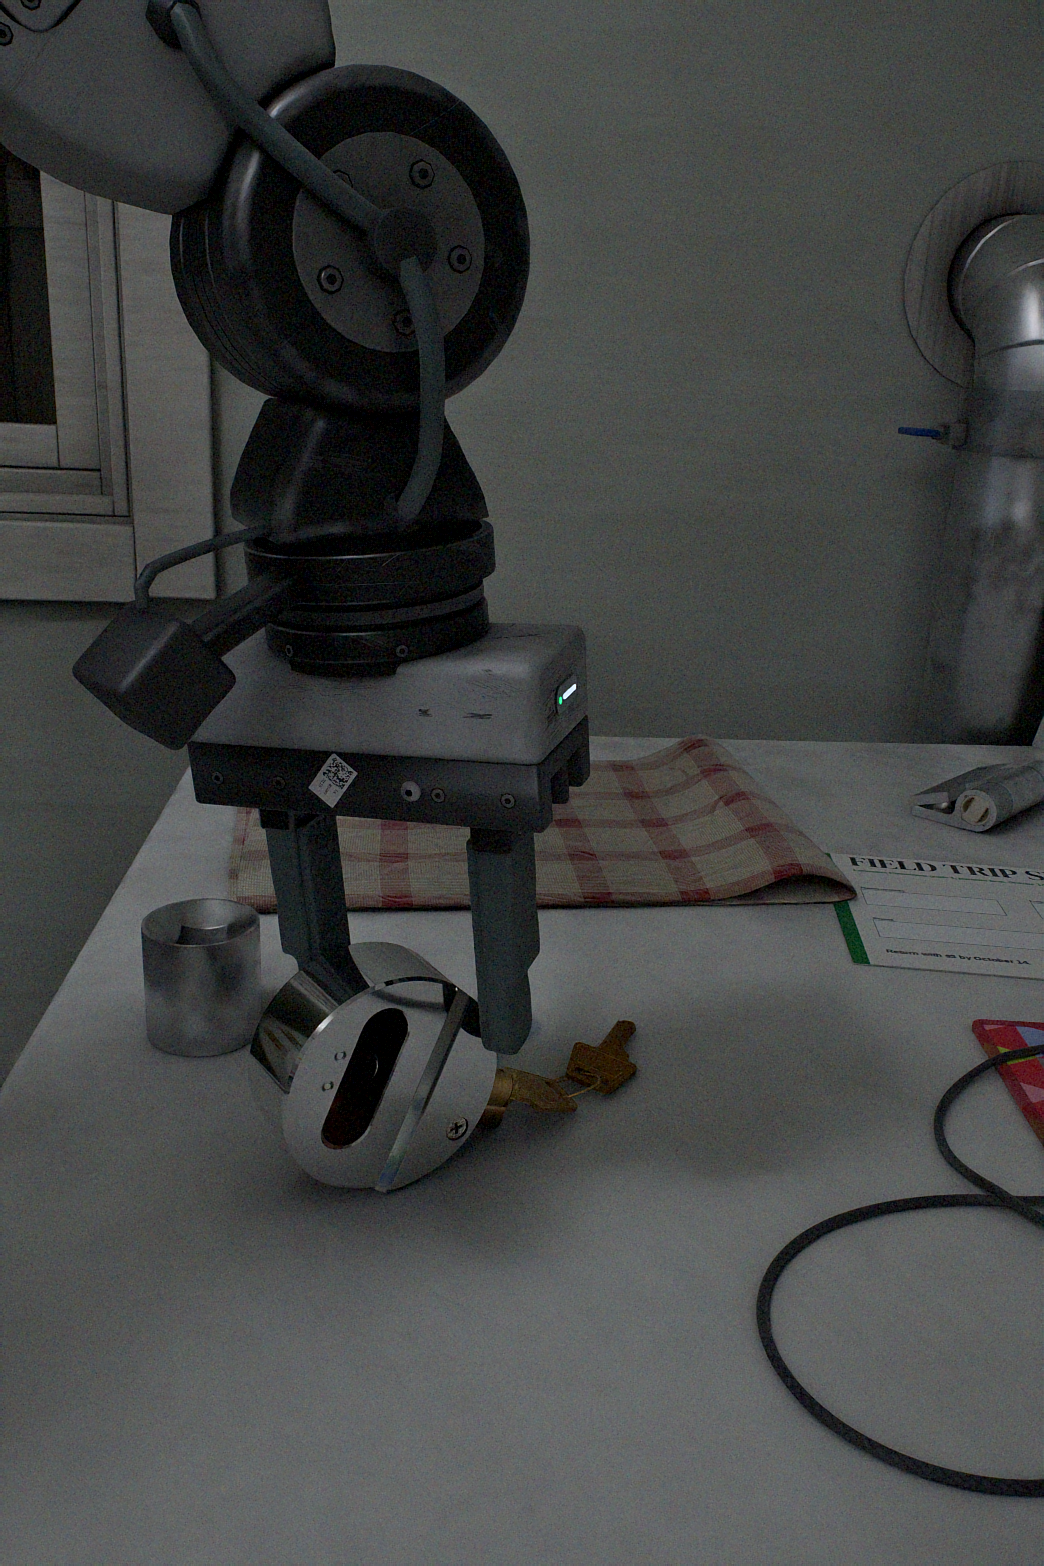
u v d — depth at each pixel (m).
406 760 0.347
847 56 0.932
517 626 0.365
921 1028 0.518
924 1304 0.362
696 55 0.925
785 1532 0.289
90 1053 0.471
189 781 0.775
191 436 0.970
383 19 0.903
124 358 0.962
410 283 0.286
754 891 0.644
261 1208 0.390
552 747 0.343
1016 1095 0.467
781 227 0.967
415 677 0.336
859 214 0.968
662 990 0.540
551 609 1.048
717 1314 0.355
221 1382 0.323
